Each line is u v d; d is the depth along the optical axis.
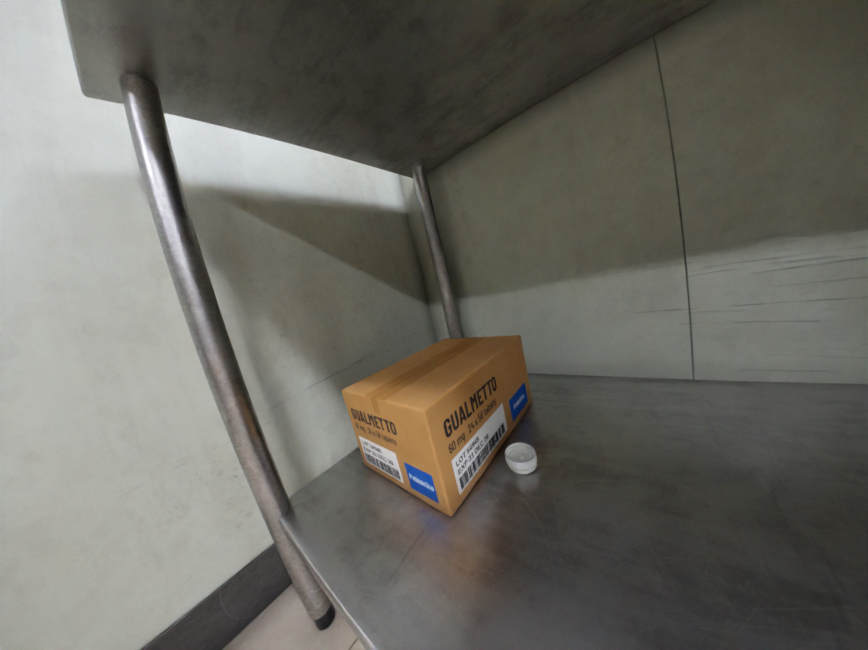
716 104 0.340
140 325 0.325
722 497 0.218
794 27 0.271
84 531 0.263
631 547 0.201
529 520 0.249
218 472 0.377
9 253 0.237
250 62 0.274
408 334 0.739
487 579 0.205
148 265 0.335
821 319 0.327
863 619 0.119
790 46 0.278
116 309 0.307
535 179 0.528
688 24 0.331
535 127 0.501
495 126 0.533
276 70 0.293
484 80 0.394
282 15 0.235
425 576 0.218
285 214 0.493
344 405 0.560
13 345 0.236
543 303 0.587
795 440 0.249
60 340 0.266
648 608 0.160
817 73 0.271
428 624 0.182
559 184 0.502
